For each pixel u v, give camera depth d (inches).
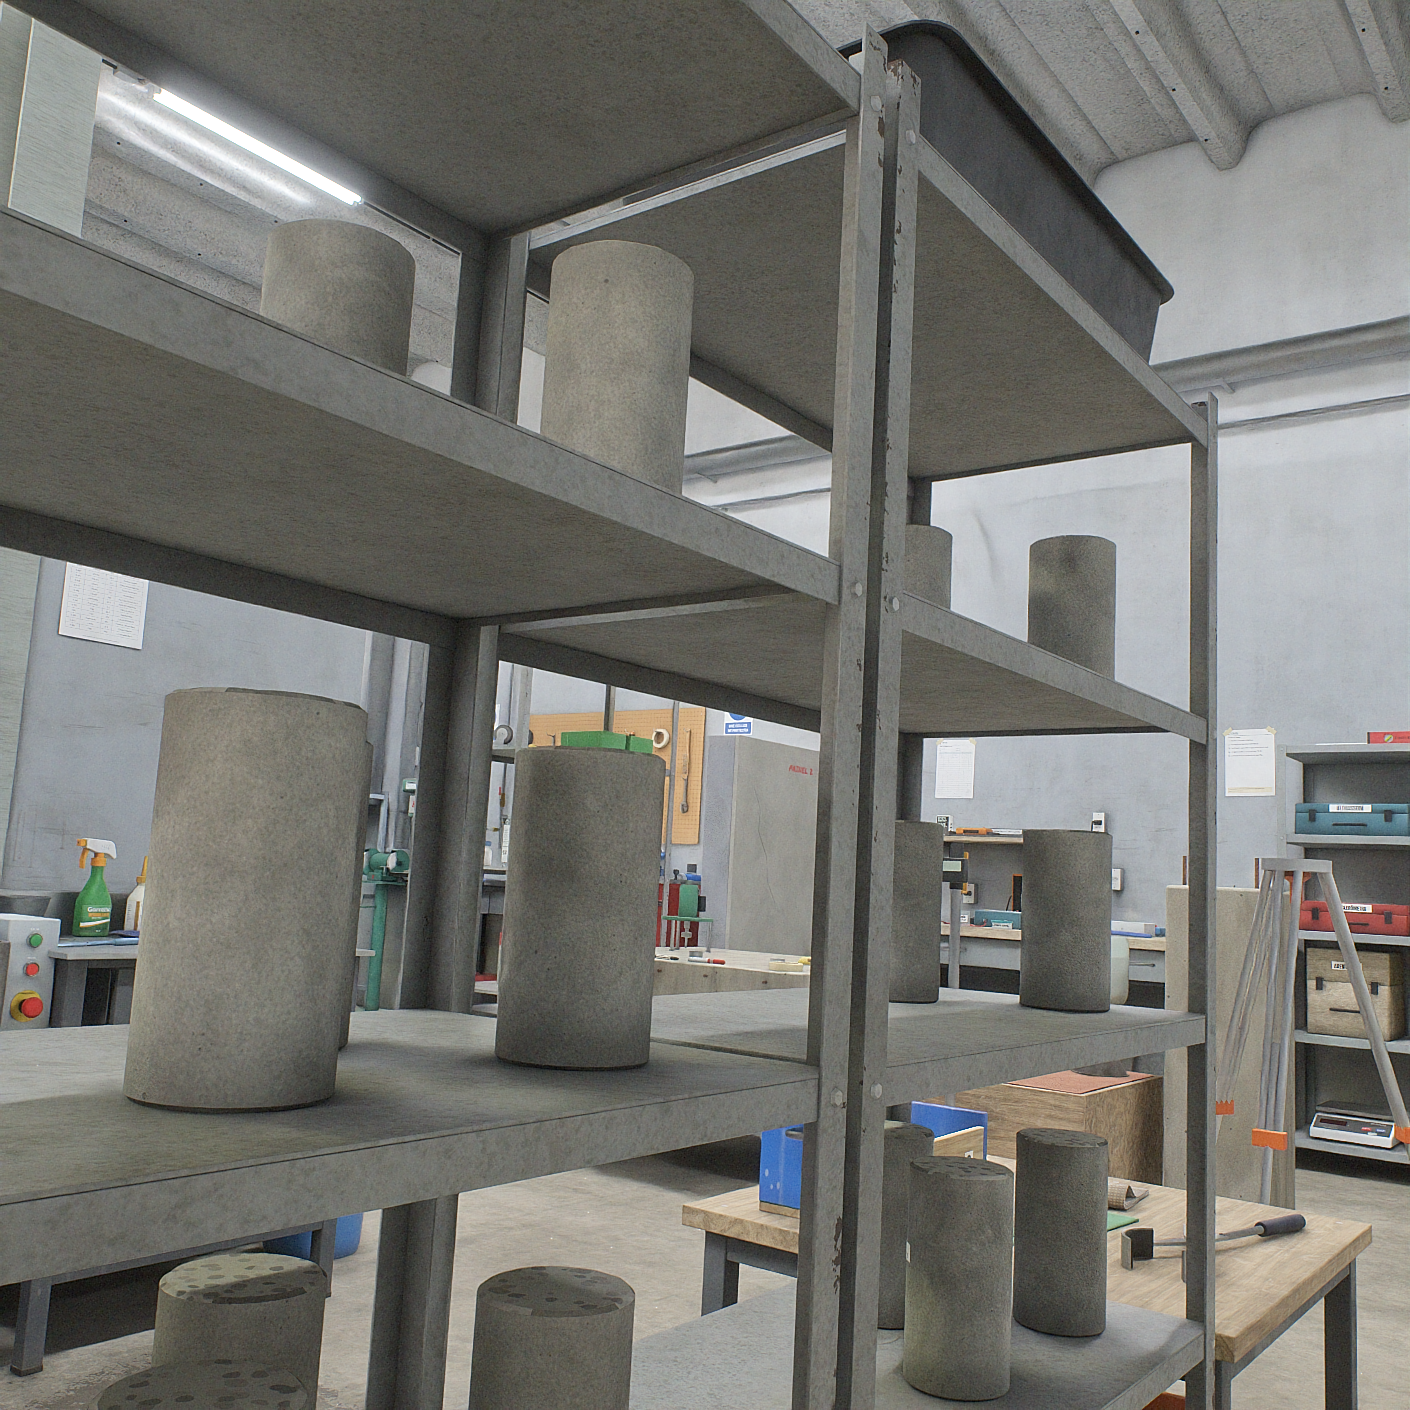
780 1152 77.38
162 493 32.01
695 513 30.54
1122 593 250.20
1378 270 230.46
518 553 36.08
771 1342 53.01
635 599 41.19
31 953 100.58
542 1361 30.99
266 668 141.99
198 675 135.56
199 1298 30.94
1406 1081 210.91
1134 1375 51.51
